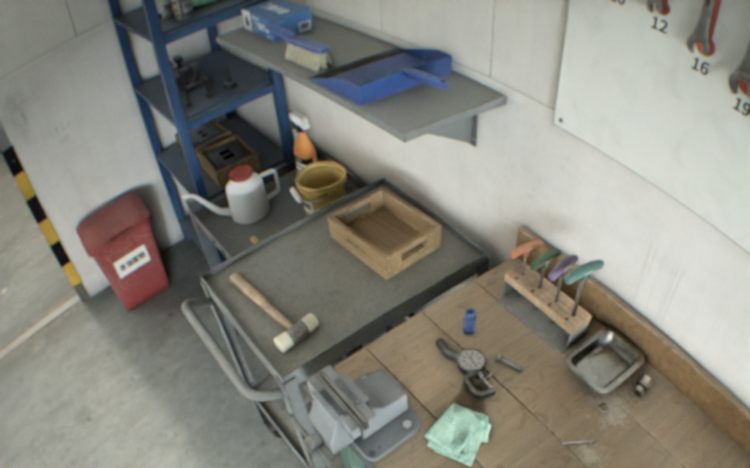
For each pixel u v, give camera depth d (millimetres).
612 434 1143
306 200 1659
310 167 1702
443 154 1395
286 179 1913
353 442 1119
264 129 2180
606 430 1147
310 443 1062
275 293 1384
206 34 1937
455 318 1288
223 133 2113
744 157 745
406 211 1455
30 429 2119
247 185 1683
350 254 1449
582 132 983
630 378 1211
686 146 822
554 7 841
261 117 2130
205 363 2276
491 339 1259
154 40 1340
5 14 1237
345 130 1692
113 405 2177
